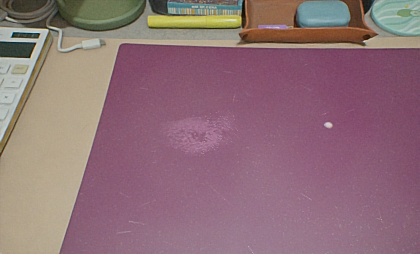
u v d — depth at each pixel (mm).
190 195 303
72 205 330
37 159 359
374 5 495
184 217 293
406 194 305
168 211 296
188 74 382
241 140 334
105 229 289
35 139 373
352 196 303
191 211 296
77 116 391
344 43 458
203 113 352
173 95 365
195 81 376
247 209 296
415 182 311
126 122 347
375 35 431
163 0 510
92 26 468
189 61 392
